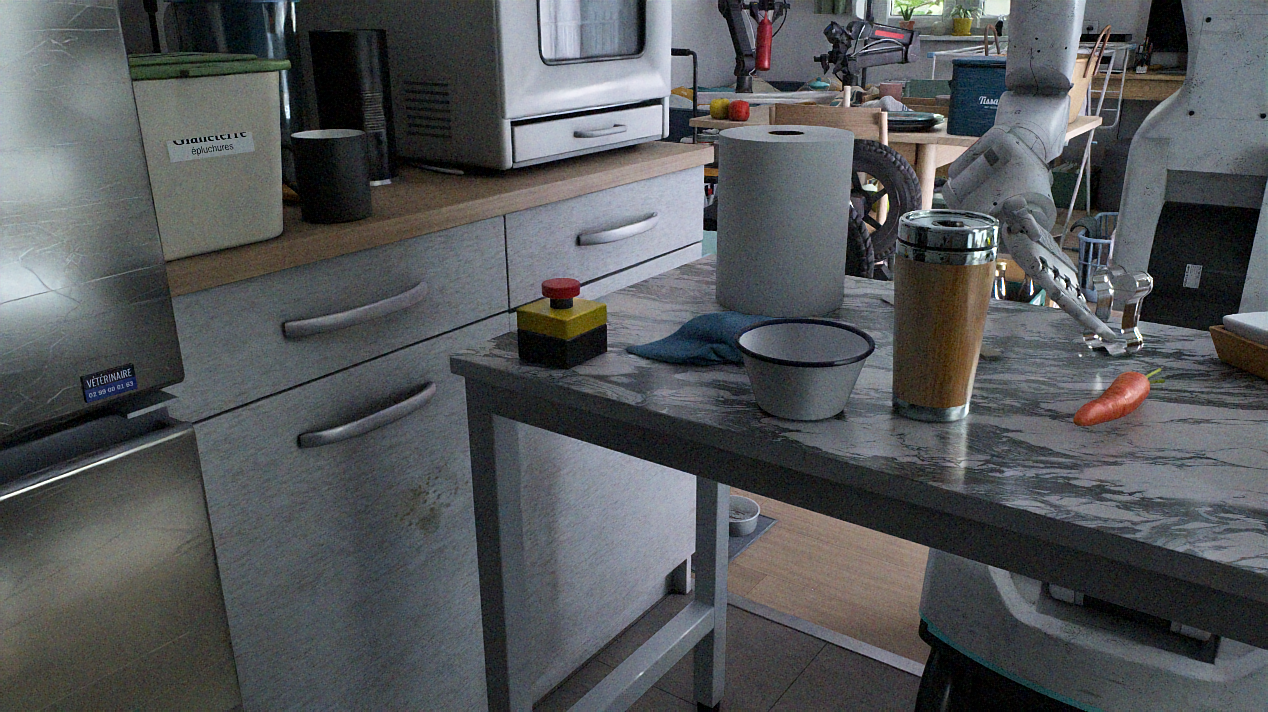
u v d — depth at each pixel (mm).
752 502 2282
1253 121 1177
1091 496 740
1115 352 1032
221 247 997
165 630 894
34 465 811
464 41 1354
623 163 1514
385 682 1310
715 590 1574
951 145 2957
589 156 1585
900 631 1883
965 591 1431
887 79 6536
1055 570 731
